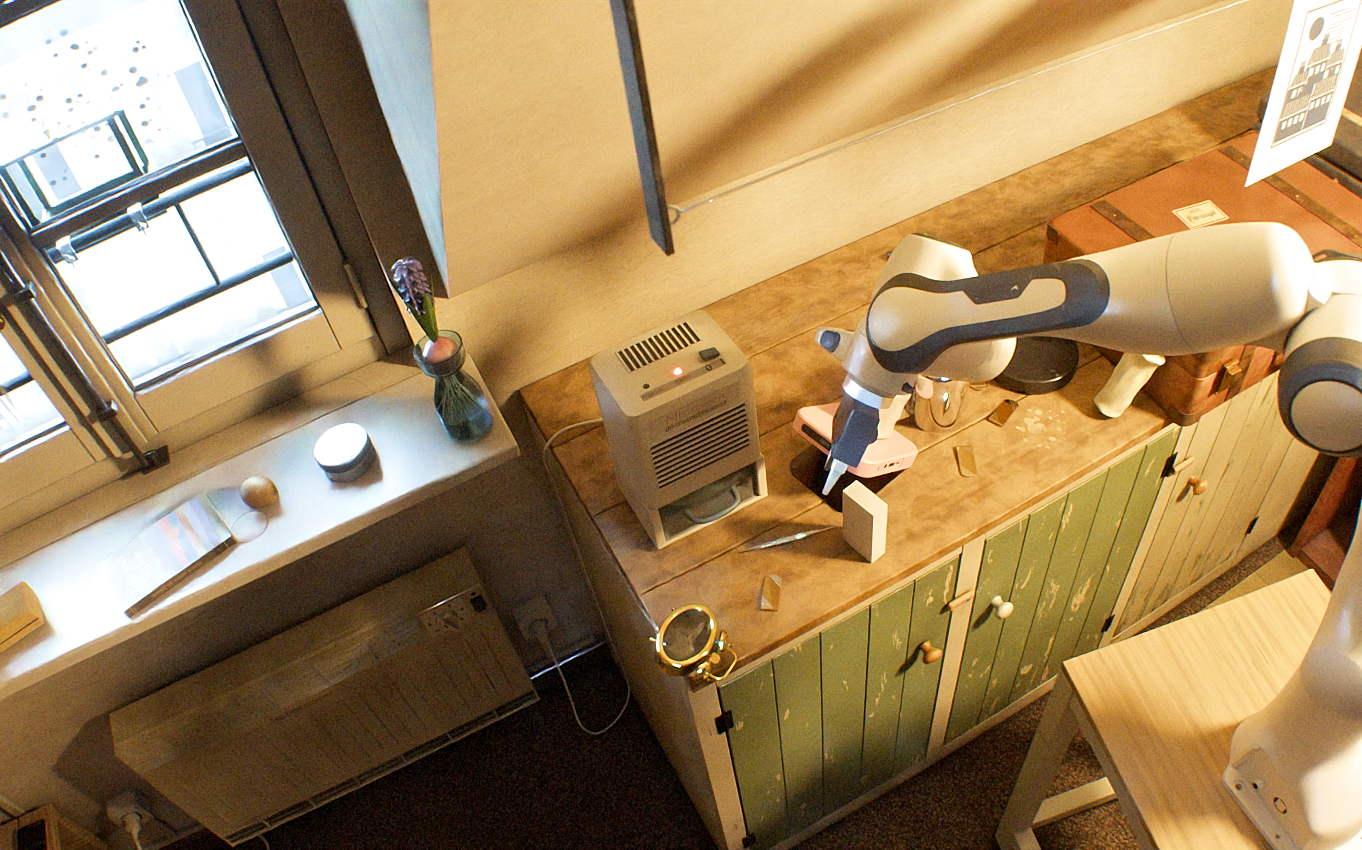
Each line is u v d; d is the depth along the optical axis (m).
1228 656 1.243
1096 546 1.590
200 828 1.892
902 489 1.340
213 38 1.066
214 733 1.553
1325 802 1.011
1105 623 1.875
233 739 1.584
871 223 1.705
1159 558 1.798
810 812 1.756
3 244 1.074
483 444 1.340
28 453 1.273
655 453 1.187
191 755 1.560
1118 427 1.362
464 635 1.695
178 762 1.556
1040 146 1.783
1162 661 1.254
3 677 1.167
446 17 0.593
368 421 1.399
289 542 1.266
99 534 1.318
